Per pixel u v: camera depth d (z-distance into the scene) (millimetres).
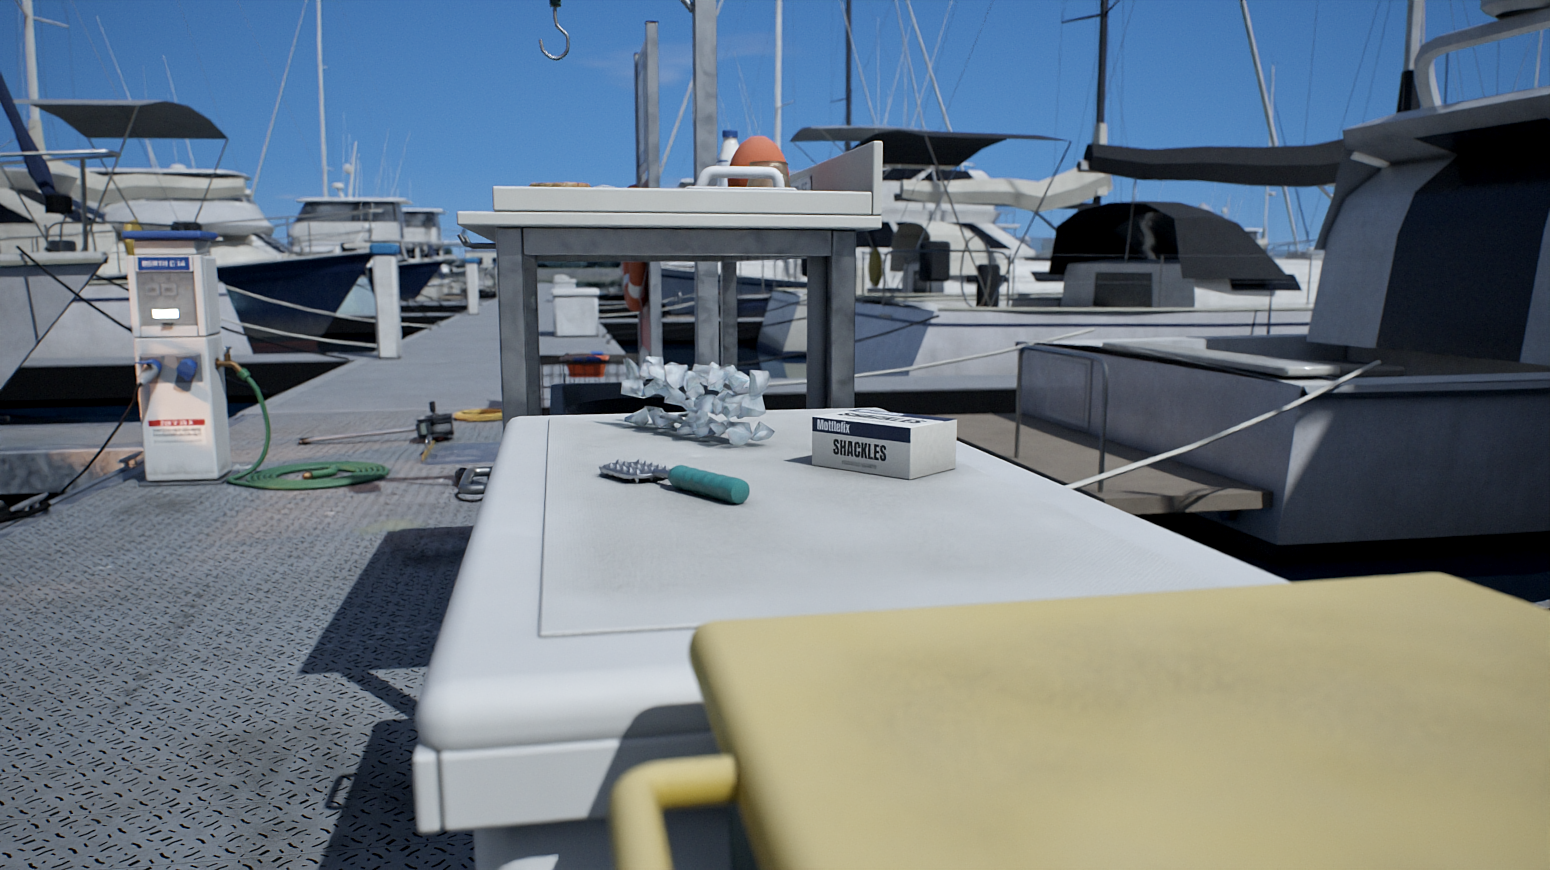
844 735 368
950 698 400
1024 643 459
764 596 656
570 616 617
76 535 3289
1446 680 414
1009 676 421
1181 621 487
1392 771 338
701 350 3063
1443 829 302
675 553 756
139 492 3940
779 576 699
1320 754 351
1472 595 525
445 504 3759
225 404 4234
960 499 936
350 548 3154
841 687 410
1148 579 692
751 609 631
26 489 4900
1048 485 1014
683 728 541
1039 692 405
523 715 523
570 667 545
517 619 620
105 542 3206
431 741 519
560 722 526
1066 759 349
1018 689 408
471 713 519
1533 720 376
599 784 535
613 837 323
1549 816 308
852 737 366
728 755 376
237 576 2857
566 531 818
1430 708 388
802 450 1191
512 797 527
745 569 715
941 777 337
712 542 786
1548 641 457
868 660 439
